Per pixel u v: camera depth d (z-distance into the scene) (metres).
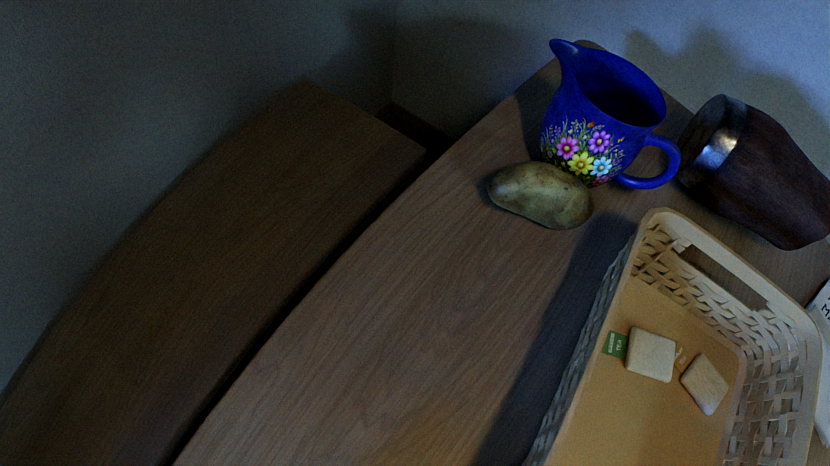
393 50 0.984
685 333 0.400
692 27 0.557
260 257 0.619
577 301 0.384
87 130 0.426
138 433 0.512
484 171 0.399
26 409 0.466
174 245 0.590
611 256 0.406
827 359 0.434
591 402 0.359
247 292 0.601
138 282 0.563
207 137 0.665
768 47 0.503
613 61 0.326
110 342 0.530
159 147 0.576
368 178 0.692
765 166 0.344
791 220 0.374
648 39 0.624
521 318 0.368
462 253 0.372
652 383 0.377
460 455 0.328
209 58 0.541
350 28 0.783
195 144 0.649
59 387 0.491
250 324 0.591
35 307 0.499
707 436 0.377
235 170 0.644
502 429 0.340
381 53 0.952
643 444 0.360
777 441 0.317
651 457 0.359
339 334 0.331
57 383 0.492
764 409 0.349
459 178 0.391
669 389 0.380
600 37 0.675
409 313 0.348
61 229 0.479
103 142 0.465
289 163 0.669
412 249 0.363
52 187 0.424
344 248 1.090
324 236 0.650
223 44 0.544
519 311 0.369
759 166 0.345
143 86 0.467
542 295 0.378
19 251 0.421
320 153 0.686
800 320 0.330
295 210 0.650
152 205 0.645
